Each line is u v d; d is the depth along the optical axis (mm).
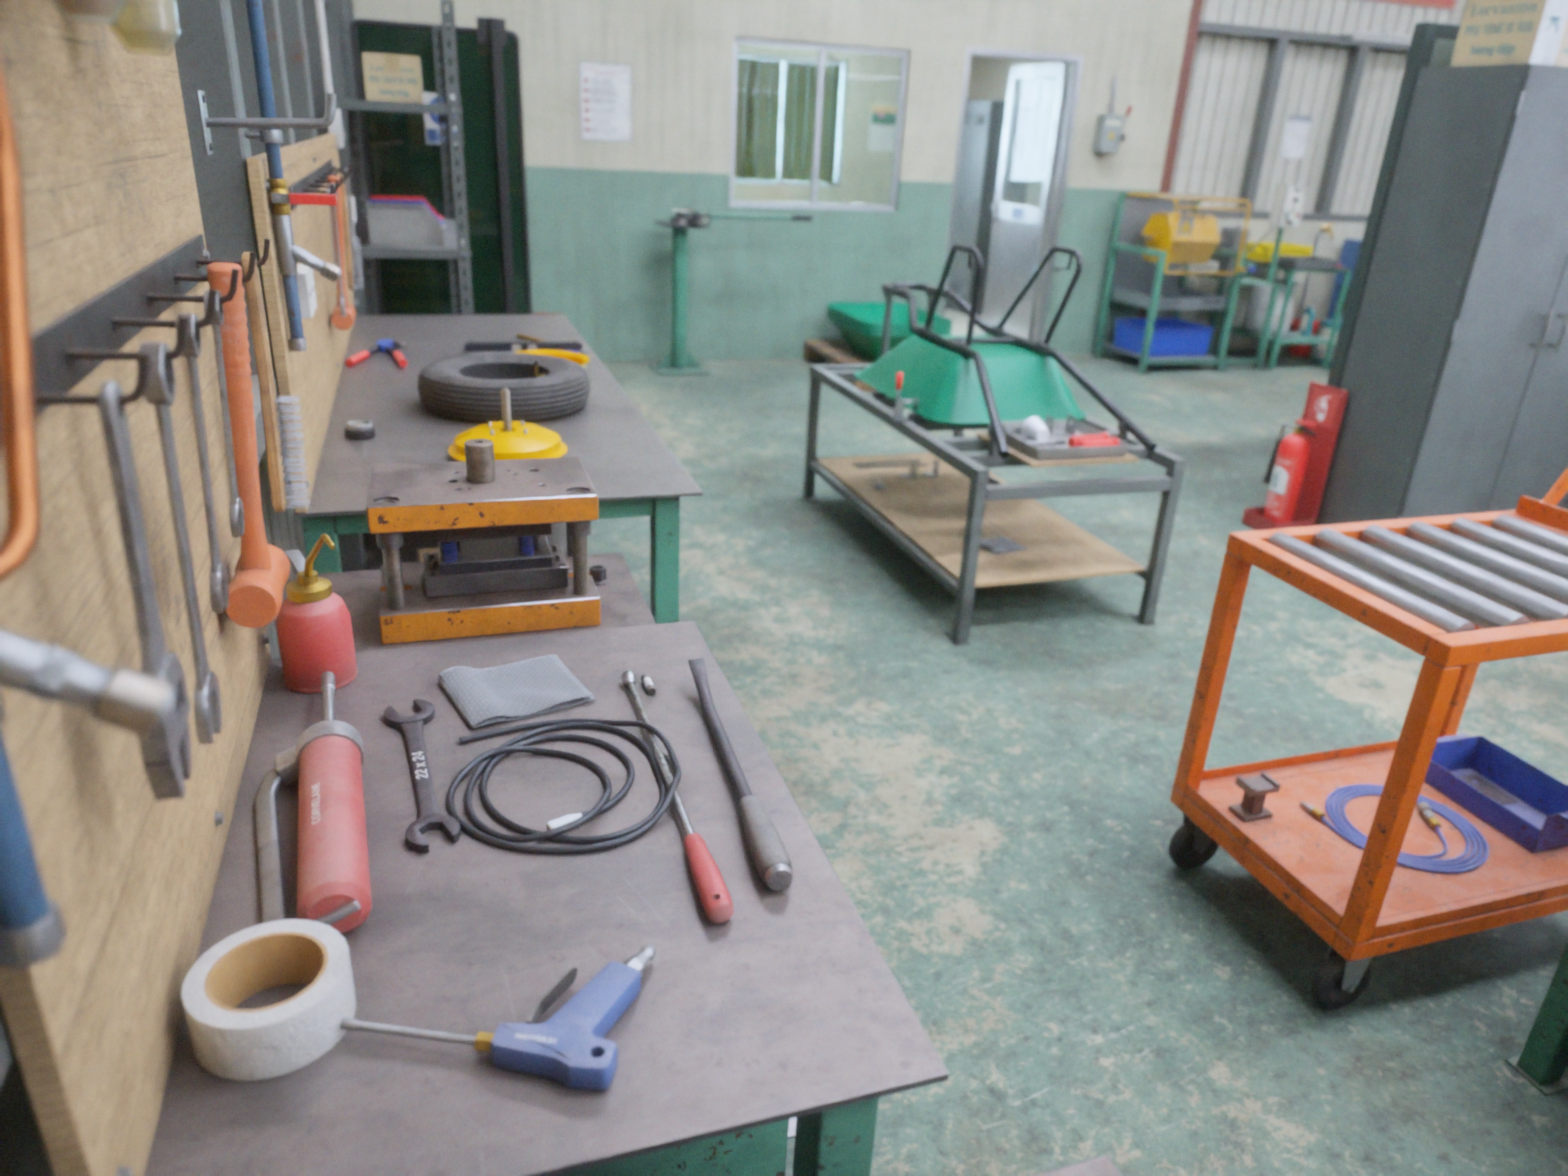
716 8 6557
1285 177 8373
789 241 7252
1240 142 8133
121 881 678
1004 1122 1756
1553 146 3686
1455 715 2504
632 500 2004
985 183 9352
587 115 6562
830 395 6564
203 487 800
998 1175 1665
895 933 2160
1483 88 3692
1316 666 3391
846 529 4353
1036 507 4136
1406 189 4010
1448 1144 1759
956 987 2031
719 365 7230
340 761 1015
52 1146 573
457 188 3566
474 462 1489
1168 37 7528
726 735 1172
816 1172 833
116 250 787
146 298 843
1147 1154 1713
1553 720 3135
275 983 826
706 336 7327
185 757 656
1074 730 2945
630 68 6536
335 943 805
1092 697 3127
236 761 1058
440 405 2361
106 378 736
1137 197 7817
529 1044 756
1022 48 7237
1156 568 3538
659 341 7240
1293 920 2256
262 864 942
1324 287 8770
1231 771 2390
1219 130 8040
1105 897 2296
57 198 666
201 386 1042
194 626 722
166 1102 726
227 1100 730
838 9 6778
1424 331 3985
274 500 1141
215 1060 741
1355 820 2256
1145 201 7849
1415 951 2186
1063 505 4782
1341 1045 1944
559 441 2118
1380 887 1860
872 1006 837
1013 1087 1822
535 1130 720
